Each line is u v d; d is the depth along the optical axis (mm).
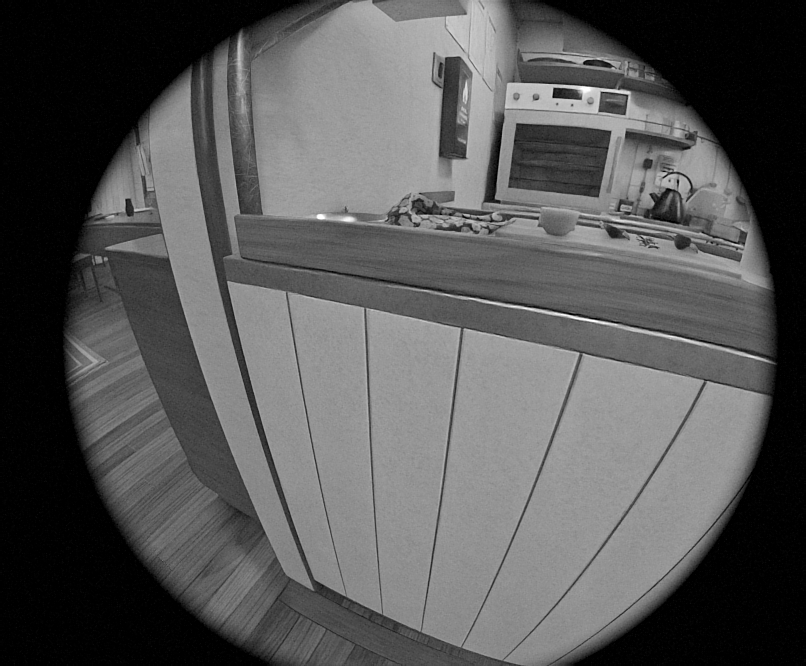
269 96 372
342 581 662
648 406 241
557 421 280
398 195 790
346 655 651
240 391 461
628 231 680
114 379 1547
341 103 506
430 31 729
